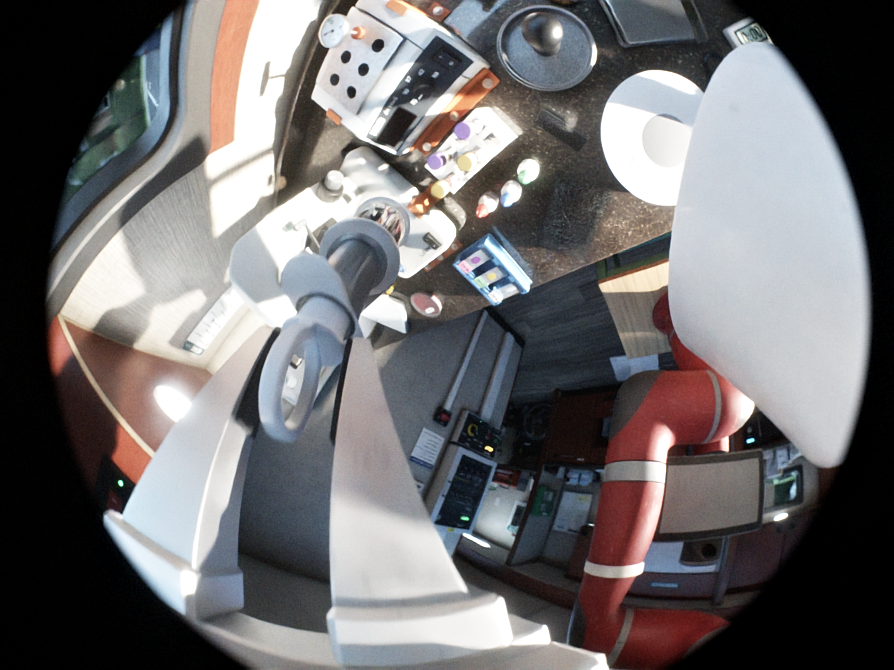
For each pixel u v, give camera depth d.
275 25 0.094
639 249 1.094
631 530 0.174
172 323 0.312
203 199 0.239
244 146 0.249
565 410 2.322
